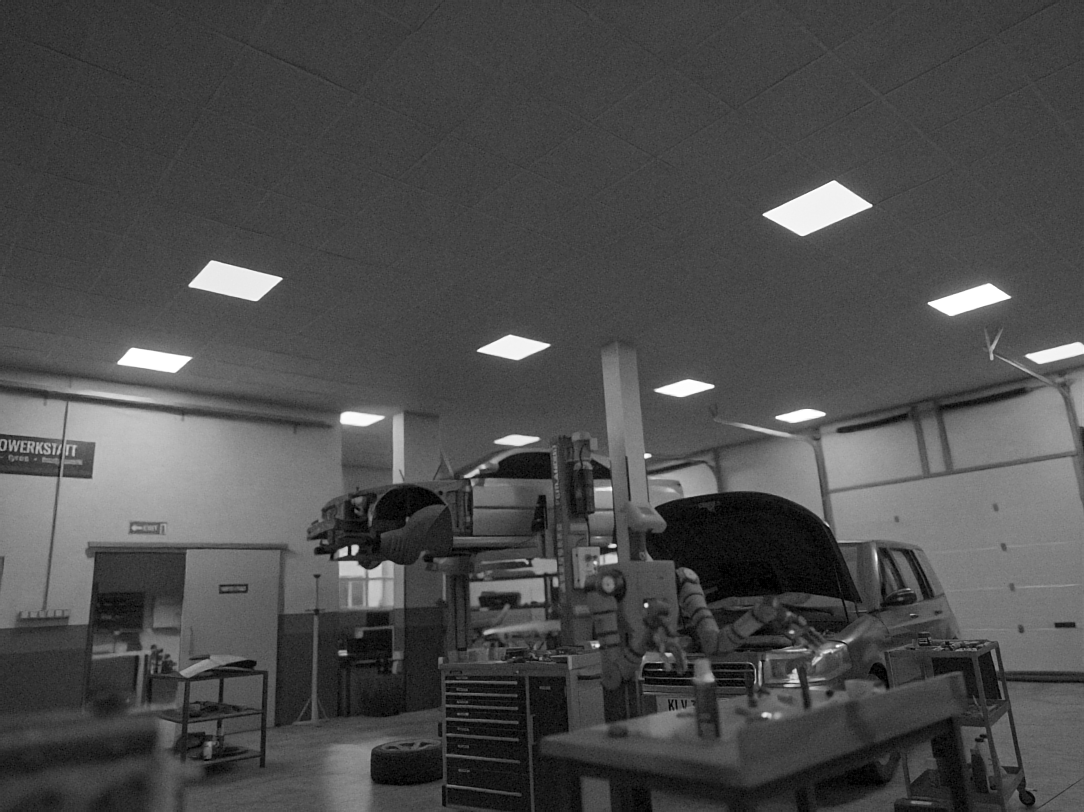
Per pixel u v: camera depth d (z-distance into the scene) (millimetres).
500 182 4972
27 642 7468
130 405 8588
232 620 8751
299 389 9225
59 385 8160
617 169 4898
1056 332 8646
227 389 9070
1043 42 3952
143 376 8432
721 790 1726
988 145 4858
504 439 12553
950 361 9532
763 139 4660
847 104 4369
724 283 6778
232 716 6370
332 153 4562
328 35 3637
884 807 4287
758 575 5874
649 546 6089
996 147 4886
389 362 8417
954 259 6530
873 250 6279
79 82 3858
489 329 7570
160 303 6552
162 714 6644
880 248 6250
